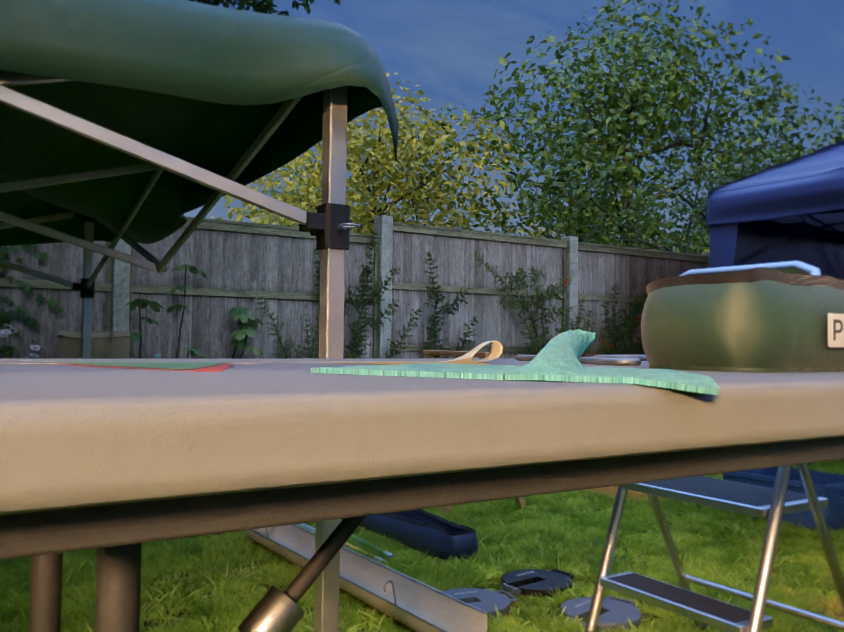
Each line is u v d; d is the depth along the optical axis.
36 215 2.908
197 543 2.915
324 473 0.351
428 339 6.081
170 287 5.263
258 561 2.754
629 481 0.532
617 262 7.547
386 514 3.131
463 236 6.551
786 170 6.011
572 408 0.428
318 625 1.254
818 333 0.725
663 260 7.889
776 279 0.718
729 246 6.118
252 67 1.179
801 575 2.602
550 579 2.524
